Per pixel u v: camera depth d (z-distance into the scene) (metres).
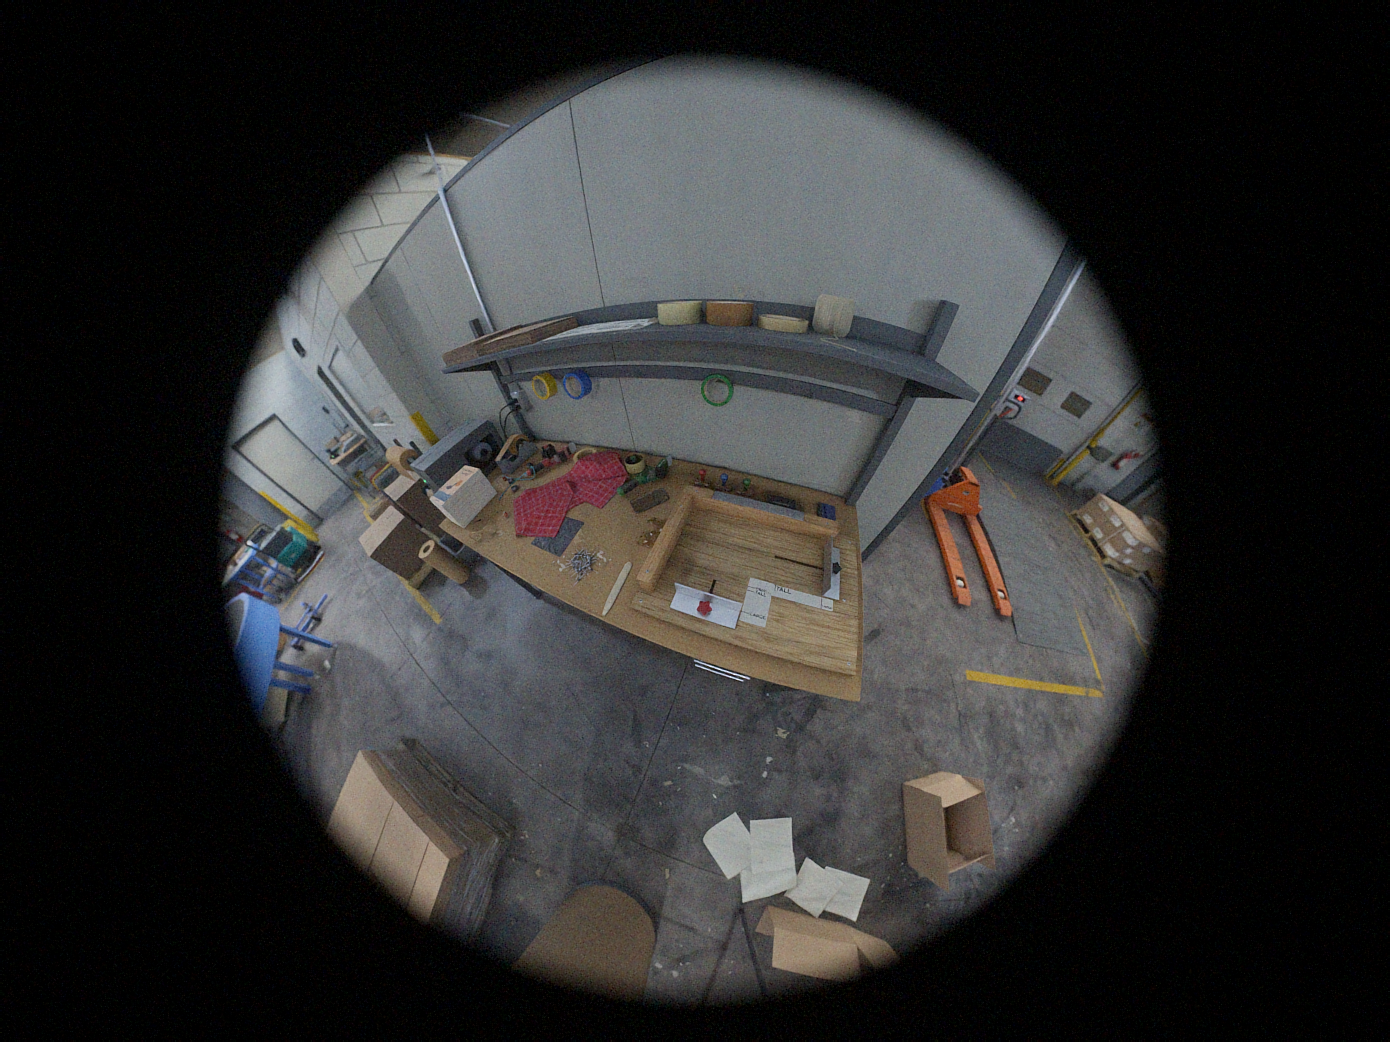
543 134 0.219
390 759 0.621
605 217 0.404
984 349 0.345
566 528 0.825
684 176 0.304
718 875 0.632
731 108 0.170
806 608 0.604
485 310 0.678
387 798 0.436
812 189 0.267
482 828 0.602
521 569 0.723
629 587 0.682
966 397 0.293
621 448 1.131
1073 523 1.743
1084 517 1.600
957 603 1.379
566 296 0.613
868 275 0.365
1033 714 0.766
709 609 0.590
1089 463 1.836
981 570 1.519
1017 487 2.226
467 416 1.341
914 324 0.396
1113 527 1.163
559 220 0.415
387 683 1.072
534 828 0.727
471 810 0.666
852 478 0.819
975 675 1.044
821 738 1.016
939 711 0.974
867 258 0.338
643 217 0.396
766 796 0.865
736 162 0.261
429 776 0.706
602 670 1.300
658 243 0.446
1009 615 1.190
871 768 0.873
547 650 1.362
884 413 0.564
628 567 0.717
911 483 0.723
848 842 0.659
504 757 0.941
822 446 0.775
